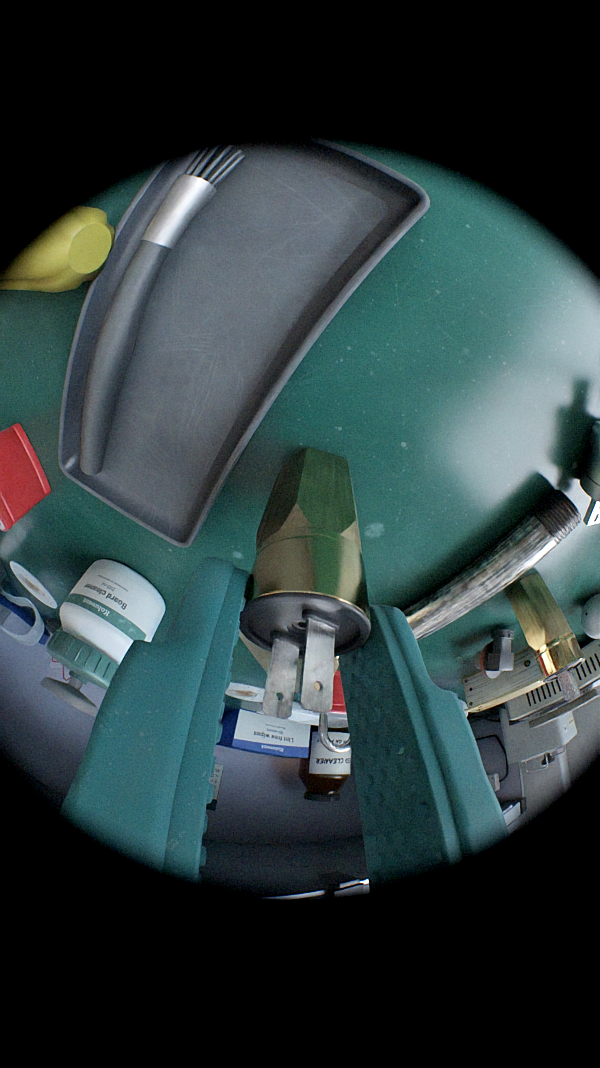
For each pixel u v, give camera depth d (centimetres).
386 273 5.5
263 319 6.6
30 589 23.4
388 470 9.7
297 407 8.6
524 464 8.5
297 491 6.8
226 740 35.4
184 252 5.1
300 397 8.4
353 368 7.6
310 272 5.6
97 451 8.7
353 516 6.5
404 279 5.5
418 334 6.6
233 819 28.5
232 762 39.1
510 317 5.4
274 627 5.2
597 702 26.6
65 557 16.4
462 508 10.3
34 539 15.9
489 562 10.4
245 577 5.1
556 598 13.7
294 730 39.1
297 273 5.6
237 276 5.7
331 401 8.4
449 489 9.8
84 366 7.3
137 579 15.1
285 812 33.6
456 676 22.7
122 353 6.4
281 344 7.1
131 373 7.8
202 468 10.1
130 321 5.7
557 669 7.7
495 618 15.3
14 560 19.8
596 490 6.6
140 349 7.2
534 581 11.9
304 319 6.5
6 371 7.3
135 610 14.0
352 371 7.7
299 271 5.6
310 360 7.6
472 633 16.6
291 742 37.0
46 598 23.3
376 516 11.0
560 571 12.0
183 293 6.0
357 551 5.8
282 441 9.4
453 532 11.1
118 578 14.2
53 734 23.4
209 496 9.9
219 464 9.8
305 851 23.3
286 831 29.6
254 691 28.6
